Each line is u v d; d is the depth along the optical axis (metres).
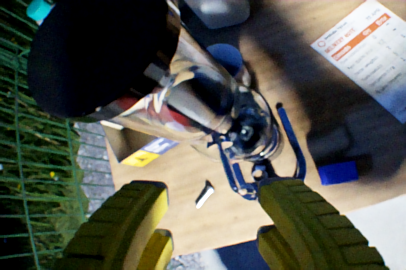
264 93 0.559
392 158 0.492
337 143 0.515
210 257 1.307
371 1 0.548
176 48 0.168
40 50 0.174
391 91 0.511
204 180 0.551
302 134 0.531
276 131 0.488
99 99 0.155
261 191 0.159
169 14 0.159
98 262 0.092
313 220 0.126
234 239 0.520
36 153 1.449
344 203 0.494
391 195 0.481
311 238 0.115
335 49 0.546
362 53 0.534
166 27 0.156
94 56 0.162
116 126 0.581
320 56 0.550
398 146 0.493
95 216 0.118
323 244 0.110
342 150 0.511
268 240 0.161
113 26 0.163
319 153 0.518
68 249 0.096
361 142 0.507
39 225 1.428
